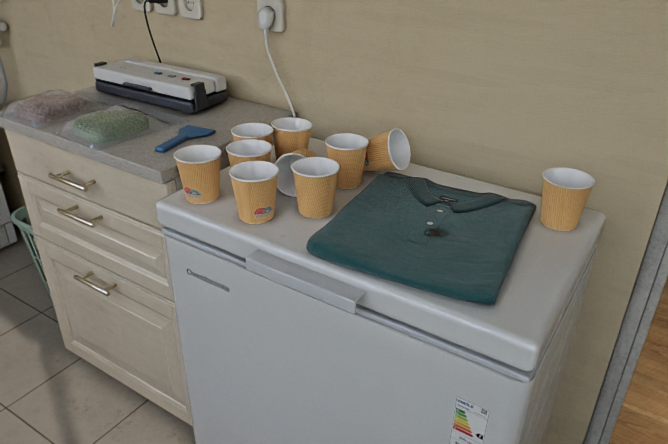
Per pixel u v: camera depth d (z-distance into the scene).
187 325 1.253
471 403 0.888
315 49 1.421
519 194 1.183
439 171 1.278
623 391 1.457
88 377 1.875
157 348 1.529
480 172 1.310
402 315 0.889
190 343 1.276
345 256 0.932
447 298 0.869
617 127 1.113
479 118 1.259
